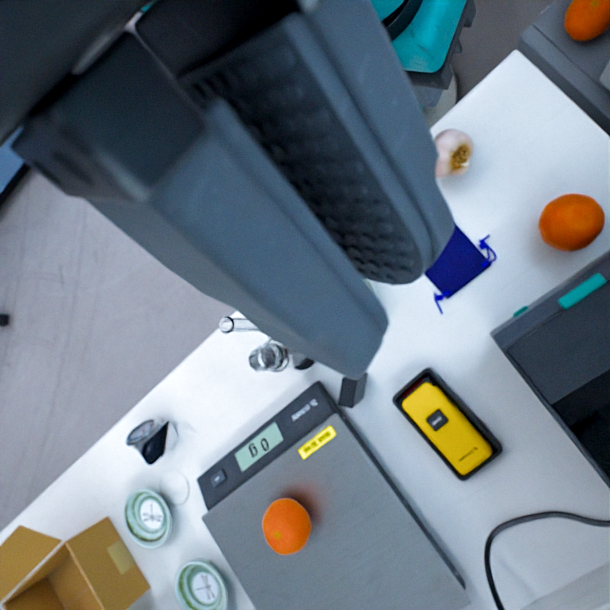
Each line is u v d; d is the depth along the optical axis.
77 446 1.954
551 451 0.512
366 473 0.543
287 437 0.598
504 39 1.334
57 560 0.743
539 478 0.517
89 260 1.928
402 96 0.059
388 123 0.058
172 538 0.704
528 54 0.696
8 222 2.111
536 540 0.518
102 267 1.901
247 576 0.603
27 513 0.821
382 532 0.536
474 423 0.534
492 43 1.346
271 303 0.053
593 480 0.498
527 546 0.522
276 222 0.050
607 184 0.492
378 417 0.585
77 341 1.954
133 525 0.714
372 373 0.588
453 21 0.258
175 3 0.060
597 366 0.366
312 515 0.569
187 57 0.069
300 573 0.575
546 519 0.514
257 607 0.597
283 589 0.583
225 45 0.061
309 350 0.075
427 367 0.552
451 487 0.552
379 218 0.069
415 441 0.568
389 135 0.059
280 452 0.599
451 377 0.552
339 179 0.067
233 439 0.664
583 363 0.375
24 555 0.671
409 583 0.525
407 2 0.238
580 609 0.460
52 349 2.008
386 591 0.534
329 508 0.560
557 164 0.510
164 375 1.785
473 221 0.543
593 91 0.643
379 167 0.060
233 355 0.664
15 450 2.096
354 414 0.597
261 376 0.647
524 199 0.522
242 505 0.605
